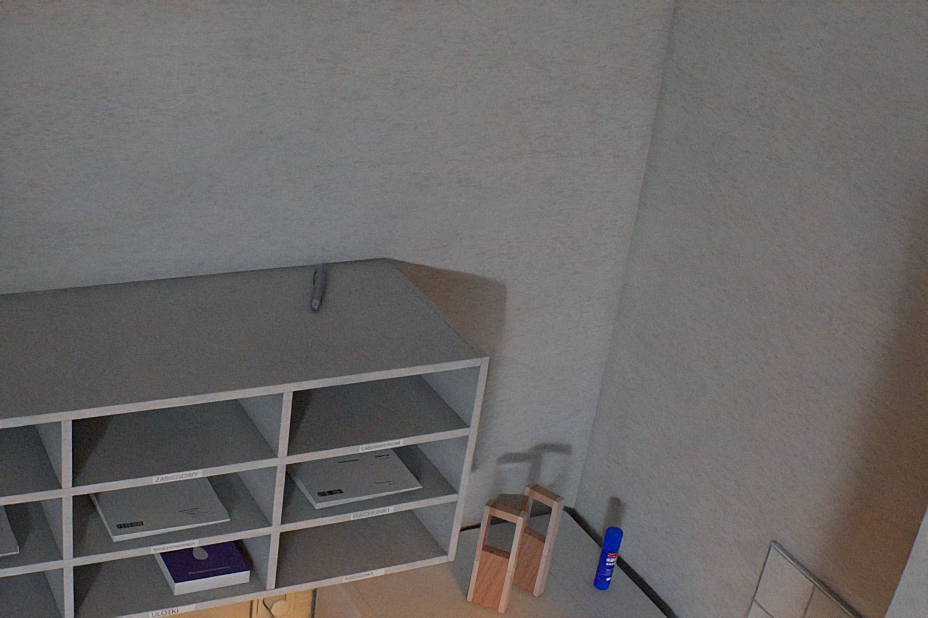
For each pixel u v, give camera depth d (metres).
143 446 1.563
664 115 1.936
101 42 1.573
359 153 1.784
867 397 1.601
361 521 1.812
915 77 1.475
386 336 1.655
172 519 1.583
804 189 1.676
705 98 1.844
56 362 1.520
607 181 1.977
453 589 2.010
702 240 1.884
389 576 2.028
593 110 1.909
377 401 1.710
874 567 1.605
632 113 1.940
